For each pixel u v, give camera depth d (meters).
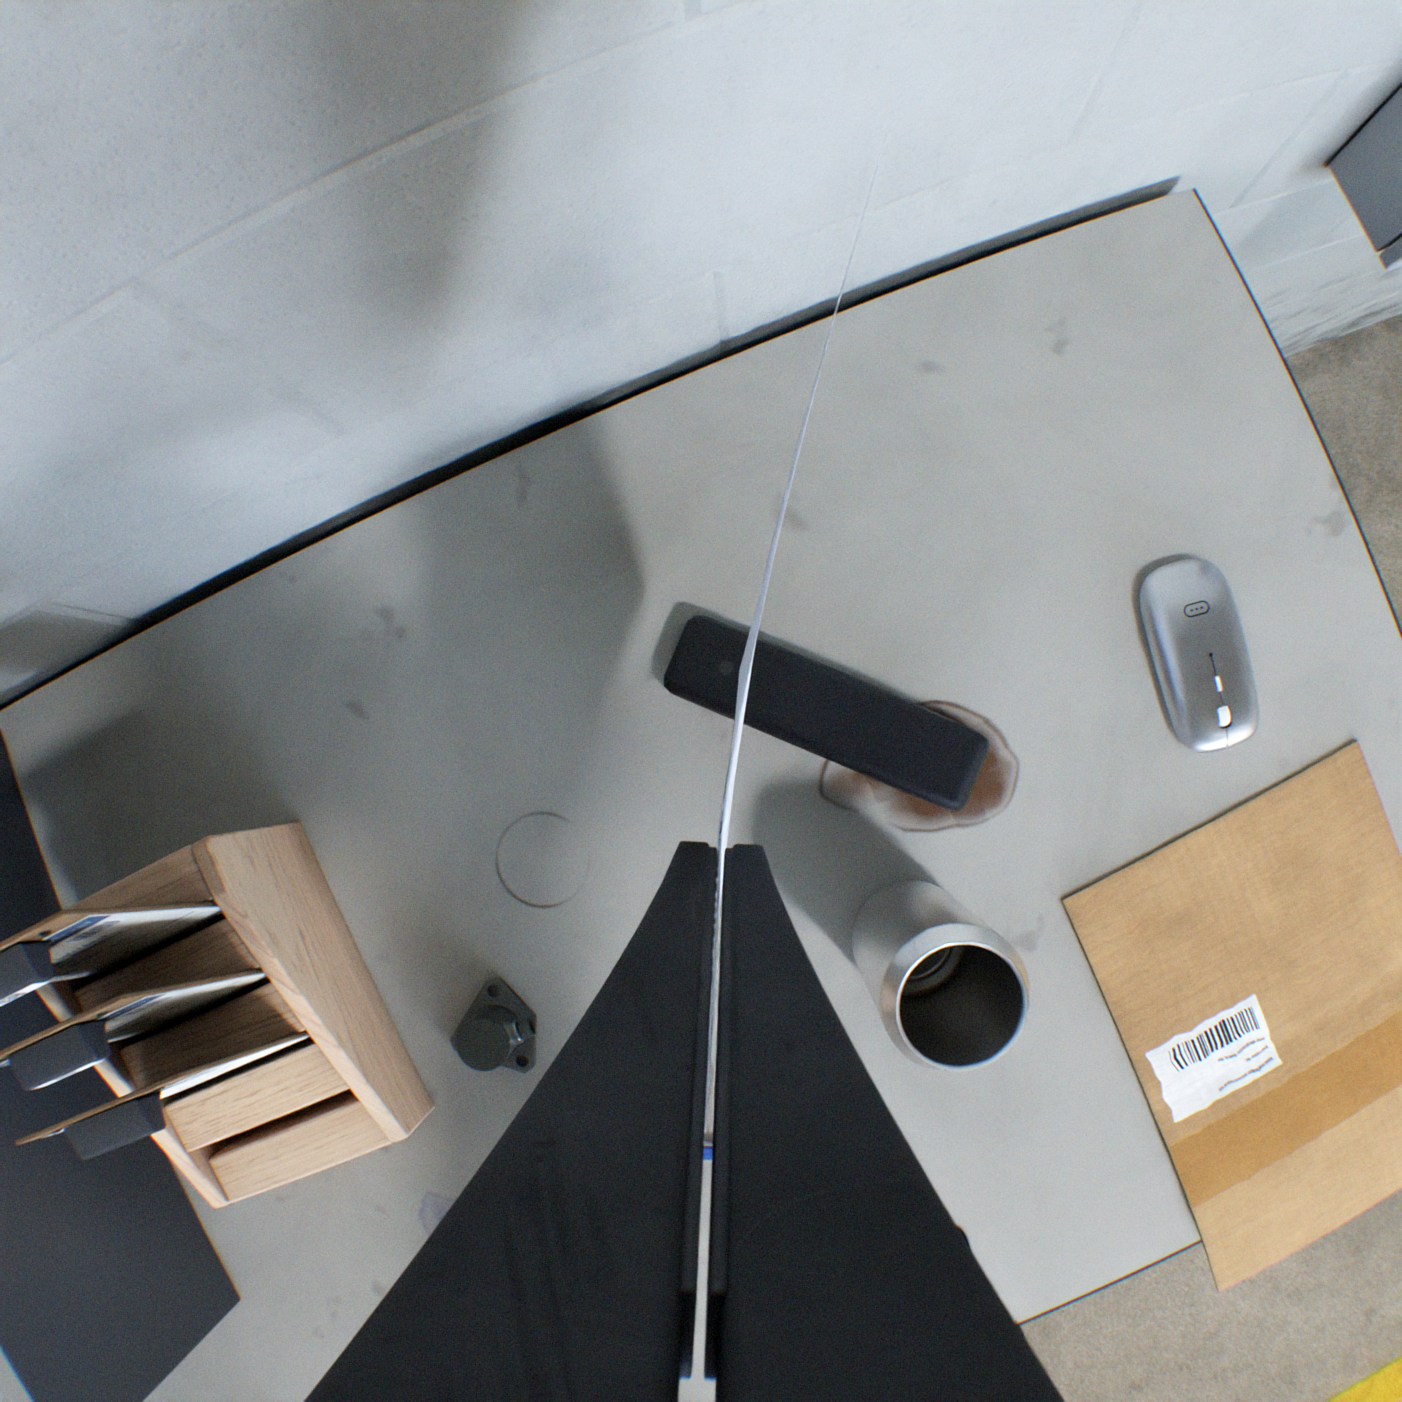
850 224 0.521
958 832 0.604
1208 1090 0.590
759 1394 0.066
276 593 0.623
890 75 0.389
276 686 0.622
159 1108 0.433
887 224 0.537
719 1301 0.075
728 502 0.612
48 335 0.323
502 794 0.615
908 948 0.450
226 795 0.623
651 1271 0.076
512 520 0.617
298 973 0.532
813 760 0.608
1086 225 0.605
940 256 0.611
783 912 0.125
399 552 0.620
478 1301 0.072
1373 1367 1.466
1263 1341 1.478
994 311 0.607
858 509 0.609
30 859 0.613
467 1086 0.614
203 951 0.520
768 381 0.612
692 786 0.611
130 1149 0.588
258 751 0.622
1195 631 0.578
